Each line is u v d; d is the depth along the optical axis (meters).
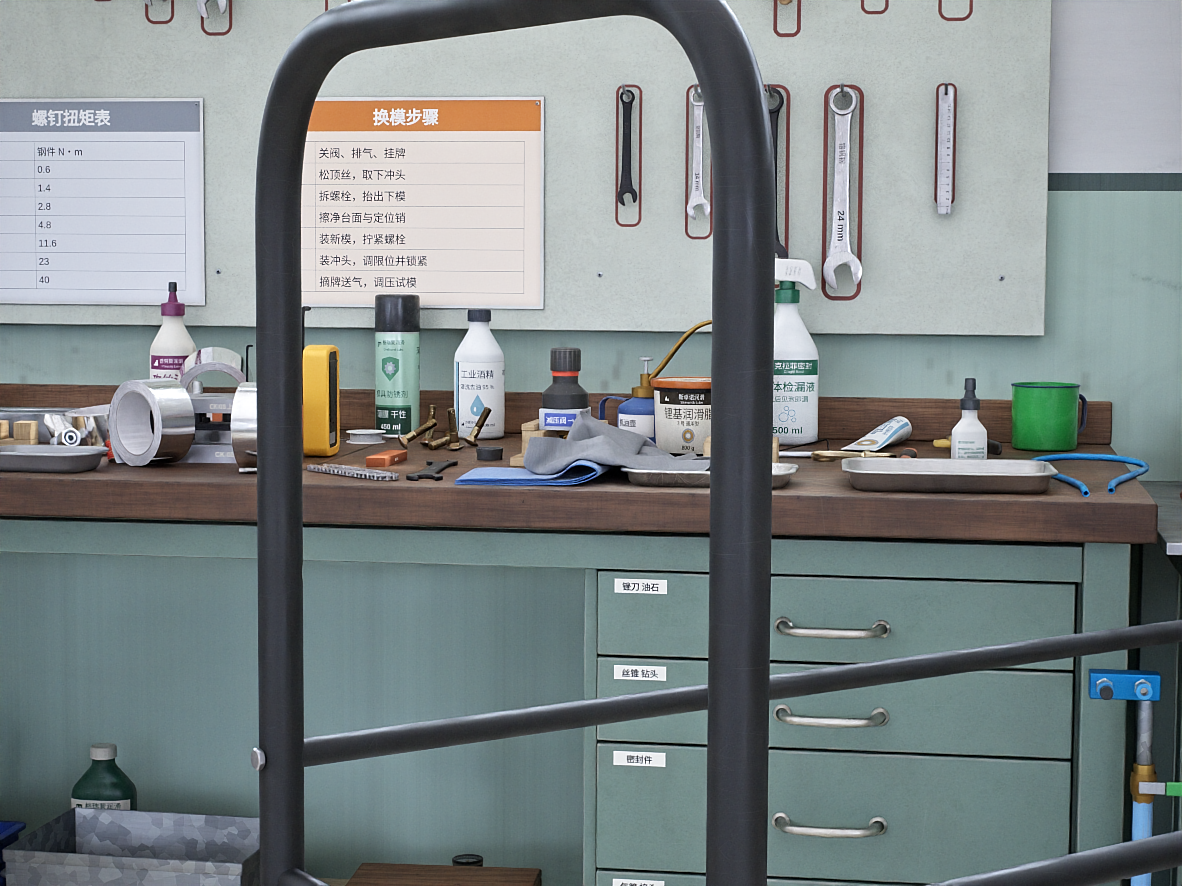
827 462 2.845
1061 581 2.487
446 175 3.199
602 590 2.570
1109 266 3.109
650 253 3.168
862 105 3.105
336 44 1.344
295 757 1.460
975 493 2.504
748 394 1.041
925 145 3.098
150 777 3.387
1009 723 2.513
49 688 3.399
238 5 3.227
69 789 3.408
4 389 3.348
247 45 3.230
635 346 3.219
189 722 3.370
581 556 2.566
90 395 3.328
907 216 3.110
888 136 3.104
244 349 3.307
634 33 3.145
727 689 1.054
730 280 1.038
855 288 3.129
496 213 3.193
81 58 3.269
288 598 1.448
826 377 3.181
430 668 3.306
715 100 1.039
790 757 2.554
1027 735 2.511
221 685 3.357
